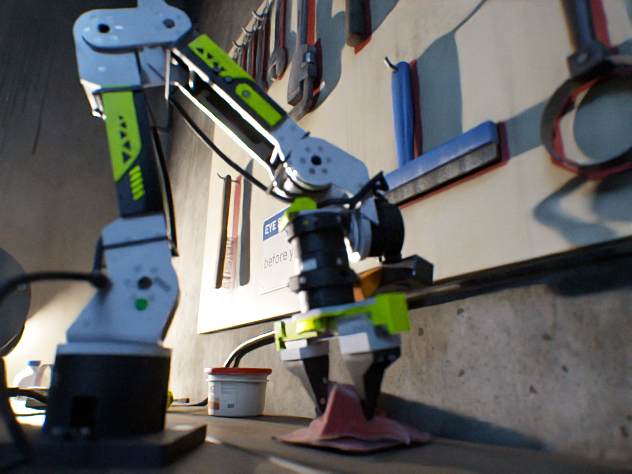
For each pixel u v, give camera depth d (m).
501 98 0.465
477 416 0.447
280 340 0.492
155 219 0.387
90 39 0.416
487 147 0.450
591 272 0.379
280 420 0.627
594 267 0.378
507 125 0.453
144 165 0.395
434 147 0.536
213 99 0.502
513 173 0.438
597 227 0.363
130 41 0.425
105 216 1.734
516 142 0.441
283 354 0.466
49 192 1.640
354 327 0.374
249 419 0.636
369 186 0.436
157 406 0.349
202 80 0.495
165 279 0.369
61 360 0.335
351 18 0.698
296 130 0.448
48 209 1.624
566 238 0.383
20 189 1.588
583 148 0.384
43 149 1.664
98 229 1.707
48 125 1.695
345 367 0.637
